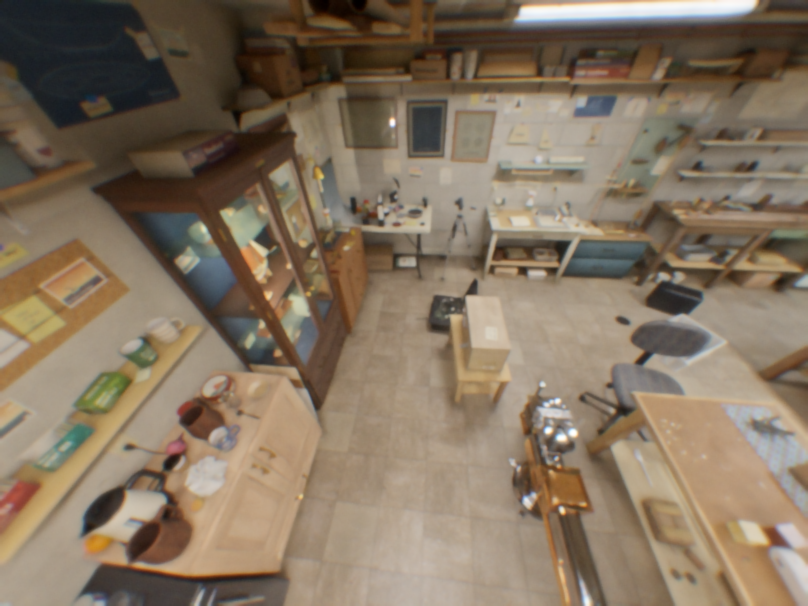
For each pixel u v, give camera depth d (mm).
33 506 733
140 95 1079
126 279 1069
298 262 1622
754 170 2675
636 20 2054
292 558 1596
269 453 1352
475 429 2109
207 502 1068
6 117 600
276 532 1458
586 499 1408
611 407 2206
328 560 1586
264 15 1798
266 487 1354
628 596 1450
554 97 2510
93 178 946
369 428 2134
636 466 1736
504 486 1831
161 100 1163
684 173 2727
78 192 908
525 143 2798
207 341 1484
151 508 978
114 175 1009
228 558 1093
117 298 1033
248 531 1216
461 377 1998
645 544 1599
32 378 824
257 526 1283
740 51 2175
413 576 1529
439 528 1680
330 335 2245
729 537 1054
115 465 1064
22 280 786
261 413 1327
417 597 1470
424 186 3221
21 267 789
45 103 817
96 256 968
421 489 1831
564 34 2213
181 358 1331
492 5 1823
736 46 2144
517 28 2217
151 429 1200
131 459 1122
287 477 1549
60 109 851
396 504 1774
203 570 966
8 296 761
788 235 2654
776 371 2268
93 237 956
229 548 1104
